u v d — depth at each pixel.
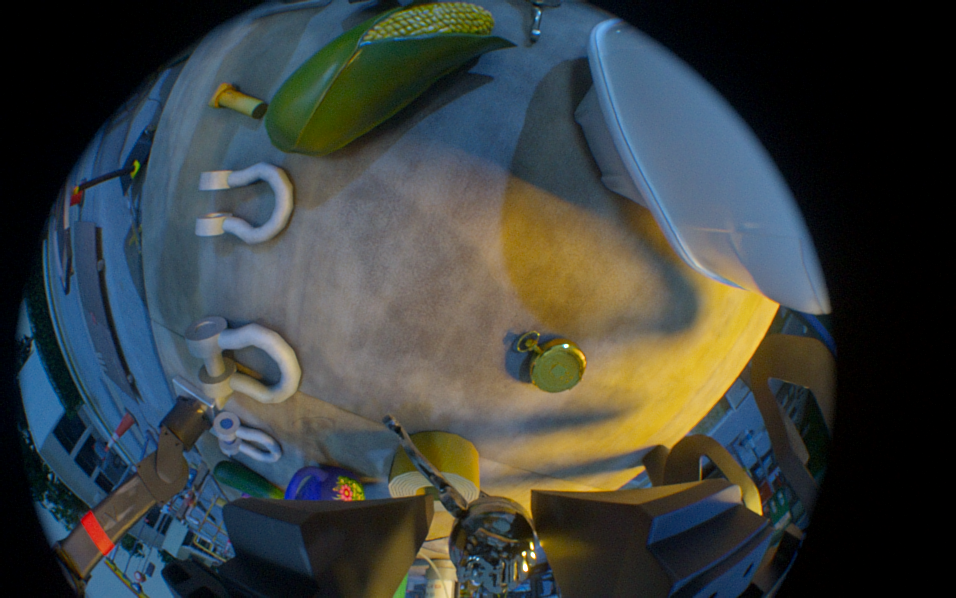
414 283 0.167
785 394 0.748
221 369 0.207
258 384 0.226
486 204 0.130
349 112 0.071
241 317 0.195
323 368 0.221
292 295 0.179
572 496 0.059
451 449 0.237
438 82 0.080
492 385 0.213
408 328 0.189
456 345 0.193
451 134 0.104
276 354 0.193
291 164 0.117
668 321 0.150
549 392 0.195
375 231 0.147
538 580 4.052
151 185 0.101
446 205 0.133
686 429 0.221
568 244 0.136
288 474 0.369
